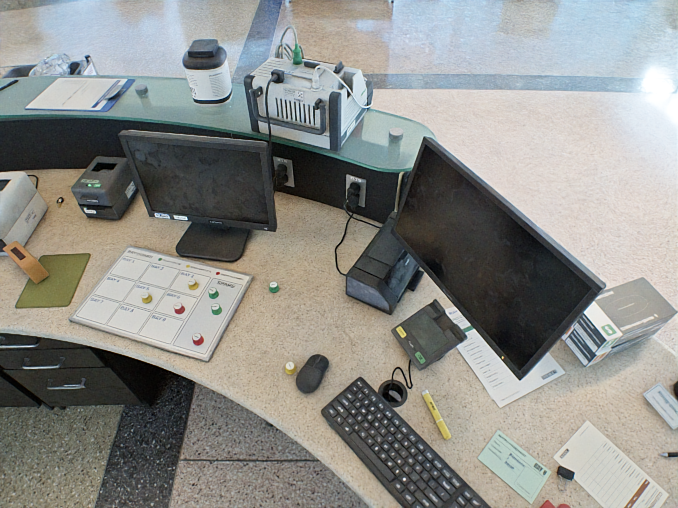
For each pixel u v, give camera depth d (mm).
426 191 1074
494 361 1100
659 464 924
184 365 1097
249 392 1049
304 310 1211
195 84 1305
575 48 4228
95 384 1558
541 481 906
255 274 1298
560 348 1126
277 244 1380
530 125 3243
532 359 892
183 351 1112
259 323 1182
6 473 1598
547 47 4230
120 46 4272
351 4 5025
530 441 966
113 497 1553
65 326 1173
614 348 1055
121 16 4859
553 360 1100
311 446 964
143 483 1588
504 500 885
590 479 907
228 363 1101
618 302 1060
